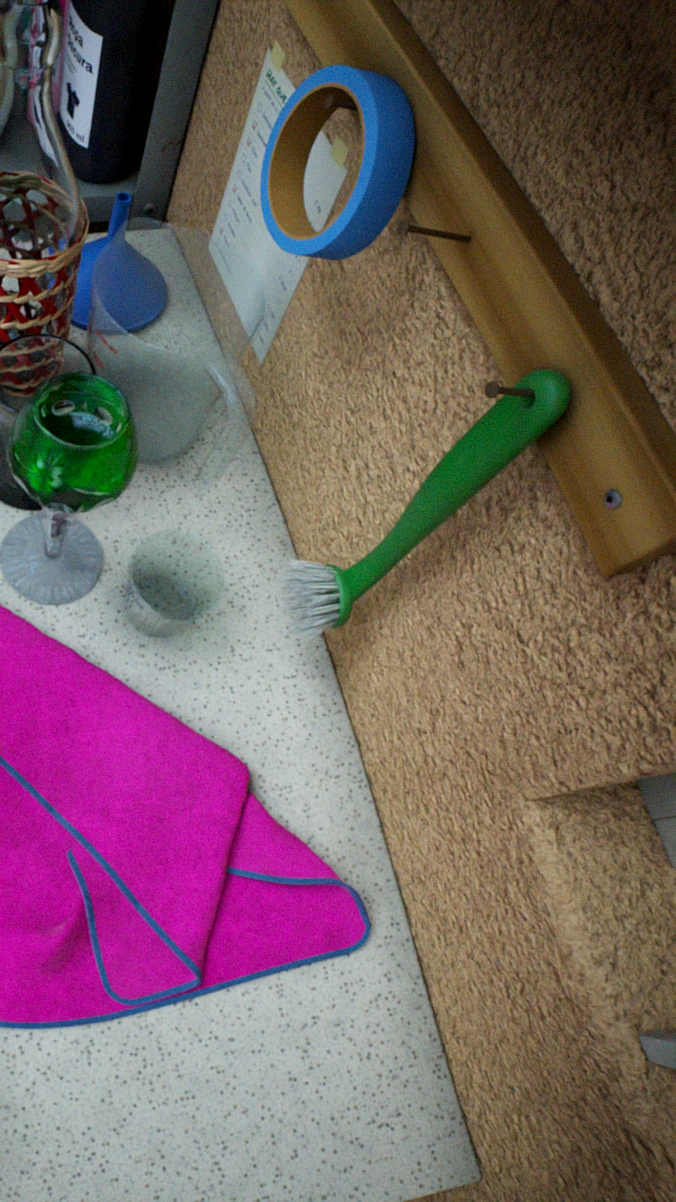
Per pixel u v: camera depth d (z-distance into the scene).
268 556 0.583
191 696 0.540
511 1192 0.407
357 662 0.522
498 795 0.387
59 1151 0.430
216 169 0.602
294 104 0.383
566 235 0.291
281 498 0.601
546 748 0.348
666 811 0.354
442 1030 0.458
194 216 0.665
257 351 0.595
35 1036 0.455
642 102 0.253
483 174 0.306
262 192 0.419
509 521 0.354
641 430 0.255
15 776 0.511
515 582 0.356
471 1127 0.436
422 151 0.338
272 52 0.479
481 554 0.378
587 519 0.284
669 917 0.346
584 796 0.368
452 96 0.326
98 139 0.654
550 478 0.323
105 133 0.648
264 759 0.524
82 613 0.561
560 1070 0.358
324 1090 0.444
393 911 0.487
